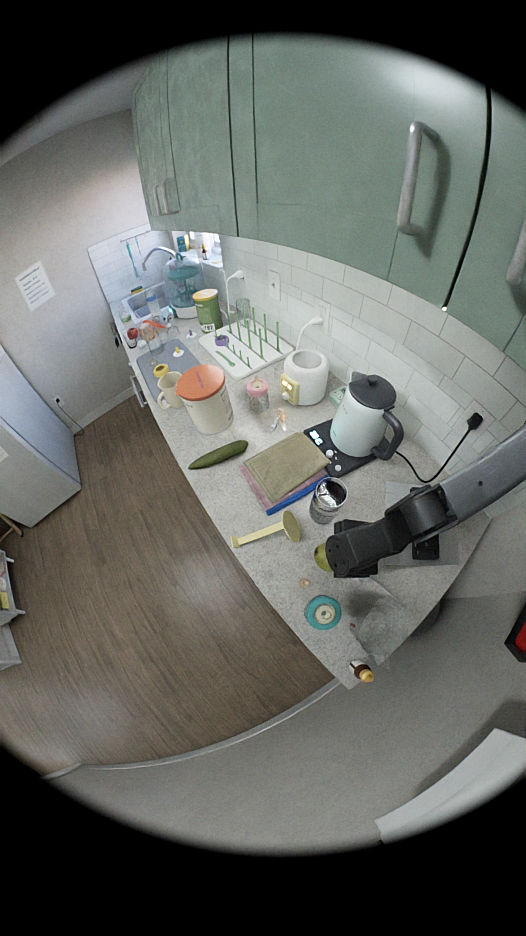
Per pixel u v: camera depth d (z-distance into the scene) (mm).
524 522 430
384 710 473
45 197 451
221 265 1012
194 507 1500
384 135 79
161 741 602
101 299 1304
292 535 508
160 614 1119
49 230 660
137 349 969
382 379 528
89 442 1785
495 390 389
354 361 719
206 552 1345
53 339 1213
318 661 997
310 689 900
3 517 1103
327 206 180
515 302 107
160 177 350
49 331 1151
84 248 944
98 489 1547
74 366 1483
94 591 1140
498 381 373
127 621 1066
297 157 148
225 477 624
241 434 697
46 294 960
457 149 52
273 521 562
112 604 1112
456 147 51
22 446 949
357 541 283
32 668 641
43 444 1196
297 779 266
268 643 1062
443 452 603
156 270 1429
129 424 1882
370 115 65
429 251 140
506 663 287
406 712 397
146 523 1428
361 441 570
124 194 827
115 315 1228
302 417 729
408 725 332
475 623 567
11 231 436
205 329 973
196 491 602
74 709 566
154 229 589
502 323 126
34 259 722
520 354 125
